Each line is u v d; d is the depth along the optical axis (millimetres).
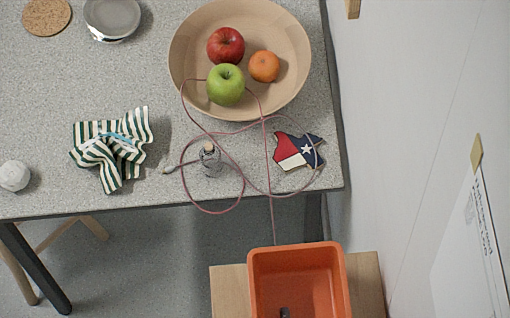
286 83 1830
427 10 913
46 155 1805
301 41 1826
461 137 816
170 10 1937
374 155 1408
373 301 1446
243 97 1836
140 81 1868
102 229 2469
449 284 918
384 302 1445
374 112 1363
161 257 2491
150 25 1923
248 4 1864
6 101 1859
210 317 2418
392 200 1265
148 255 2495
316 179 1765
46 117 1840
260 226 2519
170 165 1787
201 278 2463
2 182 1748
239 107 1819
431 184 975
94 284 2466
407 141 1100
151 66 1881
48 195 1769
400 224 1213
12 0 1961
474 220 790
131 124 1795
